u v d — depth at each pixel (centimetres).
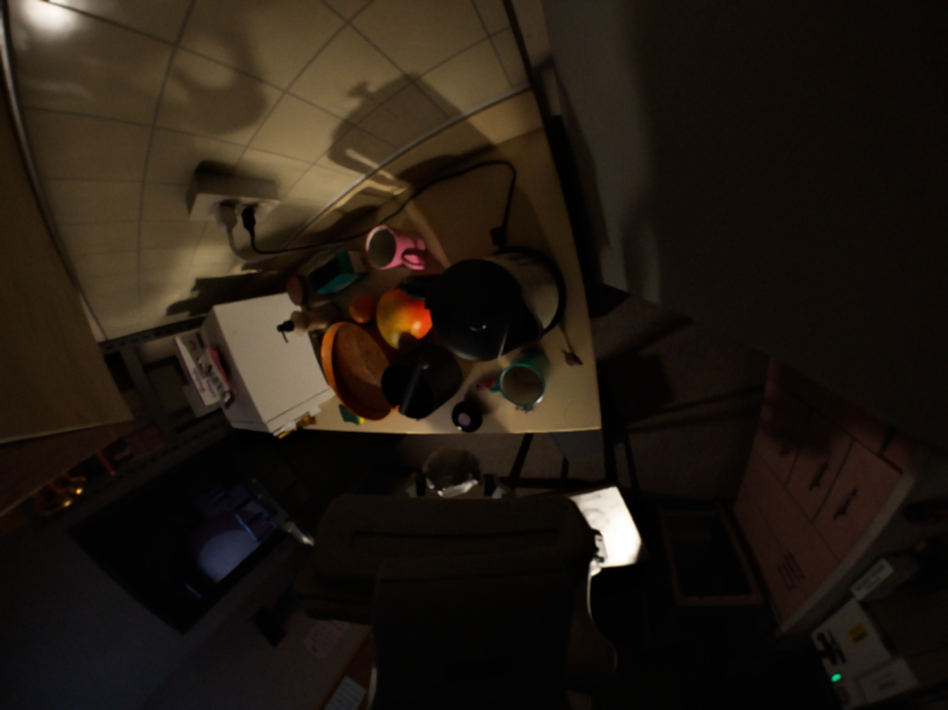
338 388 70.9
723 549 131.3
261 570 123.3
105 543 152.7
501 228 38.1
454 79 20.4
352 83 17.0
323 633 90.1
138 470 43.3
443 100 23.6
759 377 102.3
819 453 59.5
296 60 12.1
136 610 54.0
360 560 11.7
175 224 22.7
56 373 5.5
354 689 64.9
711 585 133.0
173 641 62.3
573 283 41.5
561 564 7.0
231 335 45.6
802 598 53.9
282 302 58.3
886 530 29.7
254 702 53.4
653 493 152.3
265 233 39.4
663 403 128.2
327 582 10.5
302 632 89.9
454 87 21.7
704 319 6.3
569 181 62.7
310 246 35.5
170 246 26.1
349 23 10.8
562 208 37.1
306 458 118.5
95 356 17.2
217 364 47.0
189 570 170.9
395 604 5.2
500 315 25.5
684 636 99.0
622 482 157.5
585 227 49.6
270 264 52.9
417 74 18.5
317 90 16.1
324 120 20.5
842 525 44.9
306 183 30.9
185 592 140.0
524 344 26.8
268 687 61.0
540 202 37.8
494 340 26.9
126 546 122.9
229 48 8.4
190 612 78.6
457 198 41.8
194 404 96.3
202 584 177.7
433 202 43.5
